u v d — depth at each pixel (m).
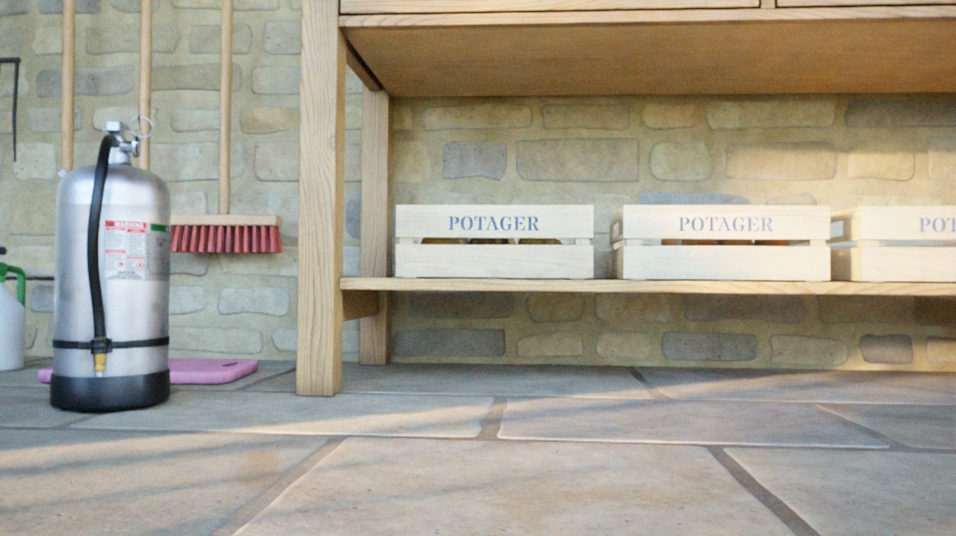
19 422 1.131
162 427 1.106
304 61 1.410
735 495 0.780
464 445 1.001
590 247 1.504
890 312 1.915
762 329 1.943
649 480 0.834
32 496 0.753
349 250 2.018
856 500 0.764
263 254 2.036
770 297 1.938
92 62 2.088
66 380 1.202
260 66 2.047
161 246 1.280
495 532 0.659
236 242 1.938
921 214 1.460
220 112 1.964
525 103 1.999
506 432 1.089
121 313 1.218
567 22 1.382
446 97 2.015
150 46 1.991
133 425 1.119
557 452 0.965
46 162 2.085
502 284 1.411
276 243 1.938
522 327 1.987
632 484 0.816
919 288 1.357
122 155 1.287
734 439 1.053
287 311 2.033
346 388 1.510
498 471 0.866
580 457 0.939
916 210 1.461
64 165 2.001
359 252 2.016
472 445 1.001
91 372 1.201
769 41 1.479
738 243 1.586
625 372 1.822
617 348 1.962
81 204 1.209
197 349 2.043
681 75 1.729
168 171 2.059
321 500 0.746
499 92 1.901
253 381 1.605
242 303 2.037
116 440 1.013
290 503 0.736
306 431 1.084
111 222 1.214
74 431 1.068
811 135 1.945
